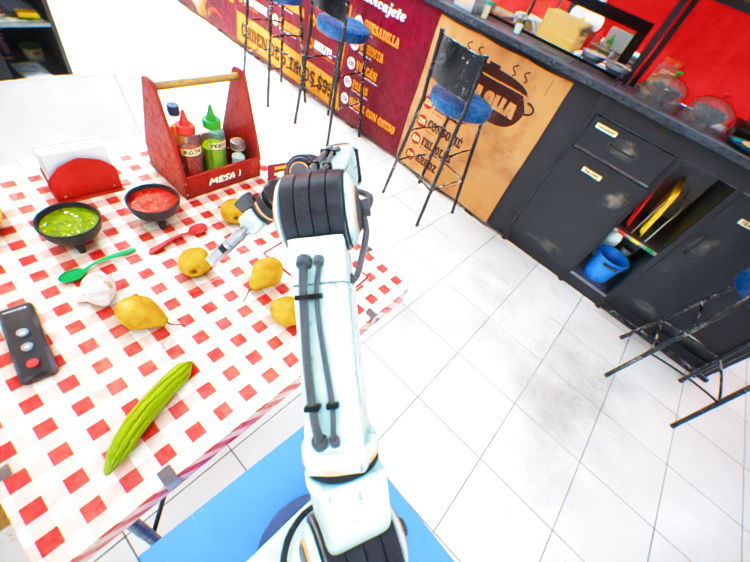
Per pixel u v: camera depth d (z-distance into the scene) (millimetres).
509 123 2083
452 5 2007
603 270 2149
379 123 2705
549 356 1874
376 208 2319
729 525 1517
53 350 602
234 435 613
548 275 2331
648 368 2006
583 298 2264
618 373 1922
